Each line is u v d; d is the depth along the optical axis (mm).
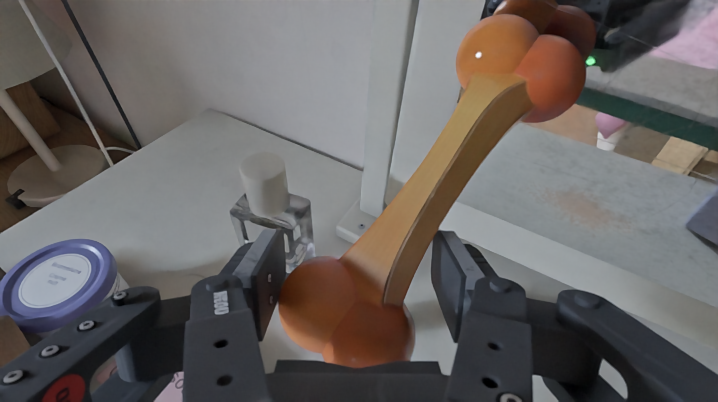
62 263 235
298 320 114
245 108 432
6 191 542
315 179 367
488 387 57
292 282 120
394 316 115
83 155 577
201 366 58
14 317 208
